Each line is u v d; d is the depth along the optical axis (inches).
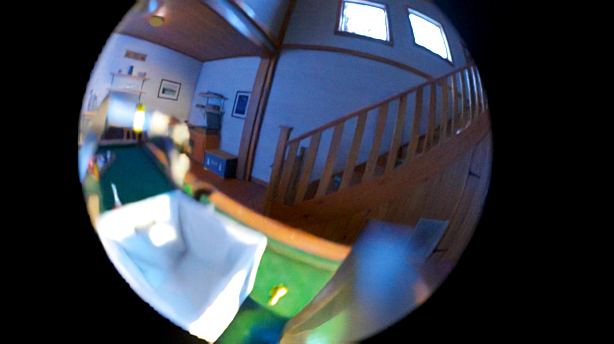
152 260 6.84
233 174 113.46
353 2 78.37
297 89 98.68
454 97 31.87
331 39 87.18
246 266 7.04
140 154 31.76
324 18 86.89
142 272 5.14
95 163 12.73
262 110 106.33
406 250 3.49
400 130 44.92
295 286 12.21
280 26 95.50
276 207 64.26
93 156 13.78
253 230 19.40
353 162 52.28
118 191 14.04
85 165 5.10
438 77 34.74
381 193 48.18
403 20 61.71
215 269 10.76
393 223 46.20
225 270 10.61
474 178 26.26
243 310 7.64
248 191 96.95
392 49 71.42
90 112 28.96
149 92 89.60
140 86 78.44
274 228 20.82
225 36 79.79
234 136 119.22
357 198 51.74
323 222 56.84
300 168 100.54
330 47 86.51
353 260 4.27
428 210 39.57
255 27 73.18
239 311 7.38
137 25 37.82
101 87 39.34
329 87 90.89
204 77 133.11
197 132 112.10
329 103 91.62
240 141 117.16
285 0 85.22
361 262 3.57
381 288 2.06
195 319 2.28
